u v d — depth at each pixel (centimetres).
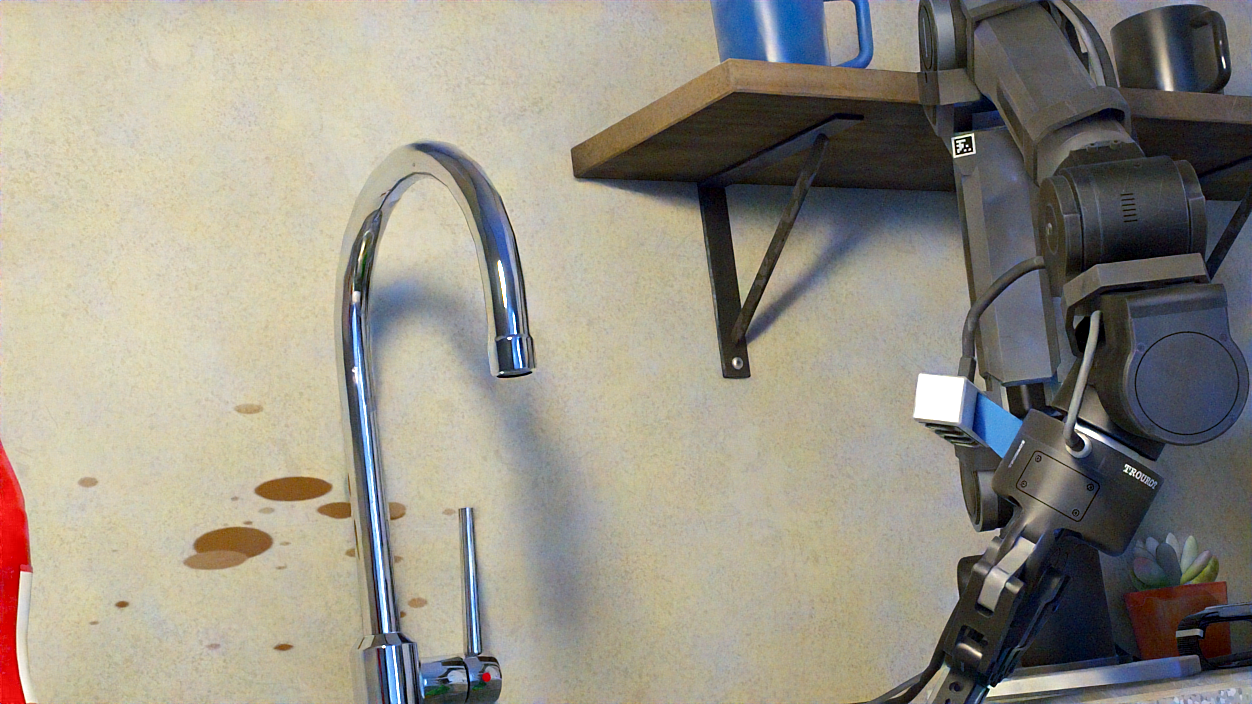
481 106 146.4
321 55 140.3
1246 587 178.0
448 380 140.2
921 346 164.0
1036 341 132.4
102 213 129.5
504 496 140.7
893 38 169.4
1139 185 103.8
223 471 130.2
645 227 151.9
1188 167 104.9
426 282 140.9
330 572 132.6
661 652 144.9
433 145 118.3
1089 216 103.3
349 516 134.1
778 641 150.5
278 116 137.5
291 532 131.8
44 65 129.6
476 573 129.5
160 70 133.7
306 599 131.4
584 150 148.0
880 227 164.4
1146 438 104.5
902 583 157.9
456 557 137.7
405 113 142.9
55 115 129.2
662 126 139.7
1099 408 104.4
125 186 130.7
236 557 129.4
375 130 141.3
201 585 127.9
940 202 168.4
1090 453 103.4
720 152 147.6
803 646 151.6
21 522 79.1
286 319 134.7
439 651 135.6
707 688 146.3
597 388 146.6
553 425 144.0
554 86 150.1
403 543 135.9
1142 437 104.4
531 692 138.7
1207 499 177.8
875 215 164.3
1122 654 160.0
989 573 101.6
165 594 126.5
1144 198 103.5
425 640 135.2
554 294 146.3
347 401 127.2
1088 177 104.4
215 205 133.7
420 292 140.5
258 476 131.4
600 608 142.9
